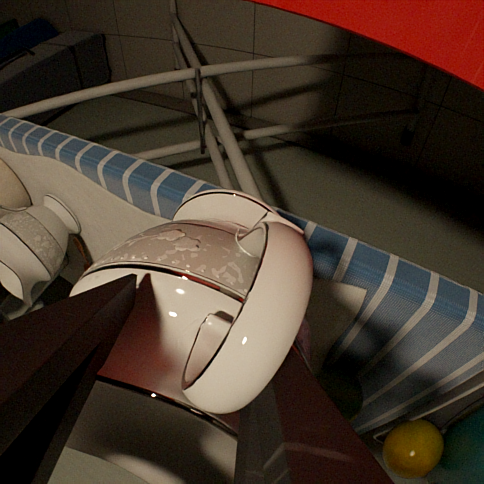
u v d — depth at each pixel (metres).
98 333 0.067
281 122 1.158
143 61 1.250
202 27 1.025
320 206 0.921
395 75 0.838
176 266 0.090
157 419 0.131
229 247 0.102
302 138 1.114
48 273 0.344
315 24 0.849
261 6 0.883
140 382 0.070
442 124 0.858
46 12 1.271
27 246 0.317
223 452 0.115
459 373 0.220
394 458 0.301
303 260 0.058
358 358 0.280
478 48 0.100
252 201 0.144
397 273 0.203
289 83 1.032
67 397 0.061
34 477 0.051
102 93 0.574
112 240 0.366
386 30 0.115
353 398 0.268
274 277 0.053
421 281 0.198
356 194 0.951
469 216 0.897
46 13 1.275
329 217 0.895
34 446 0.054
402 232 0.859
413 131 0.907
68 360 0.056
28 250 0.318
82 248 0.421
